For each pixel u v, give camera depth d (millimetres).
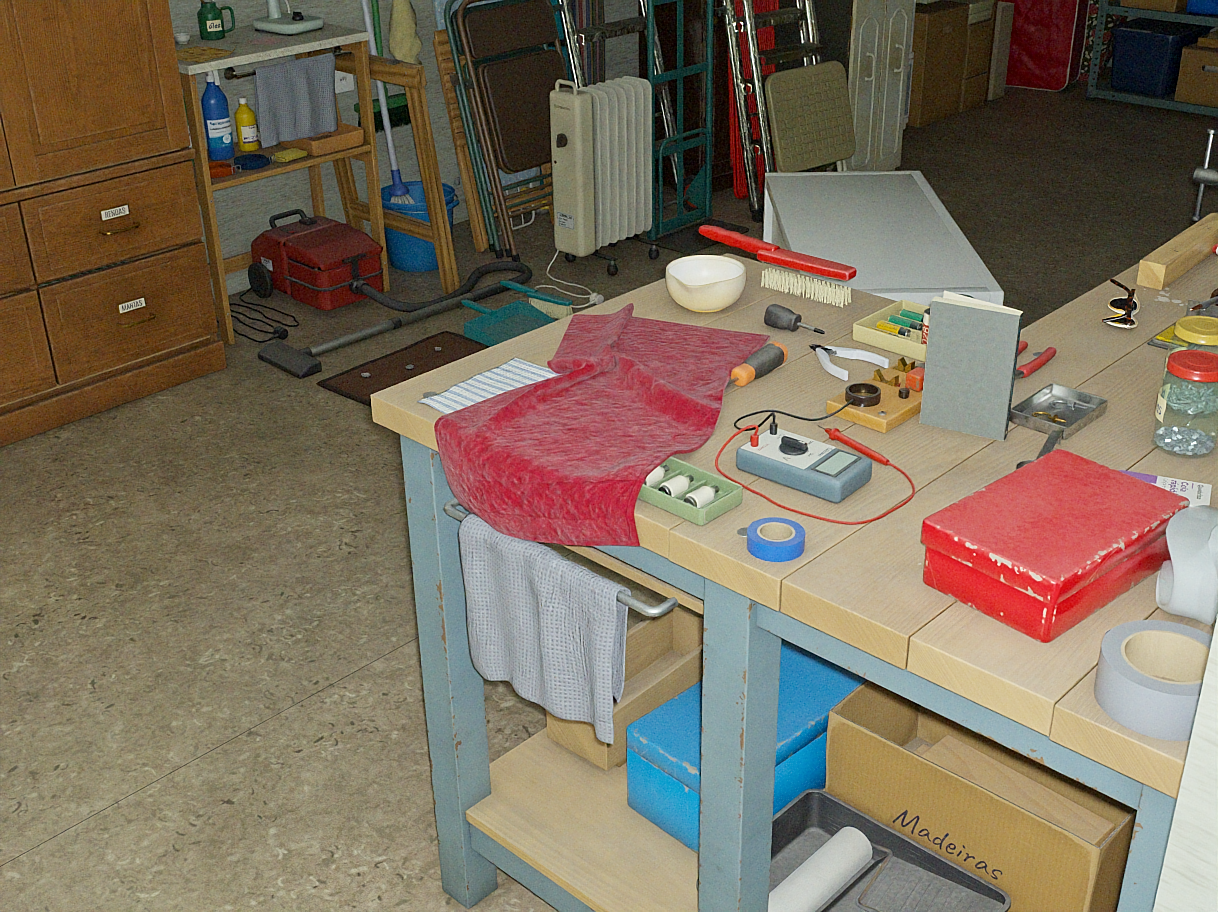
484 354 2001
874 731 2181
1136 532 1395
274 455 3661
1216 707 1023
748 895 1757
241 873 2330
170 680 2805
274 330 4341
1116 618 1395
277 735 2646
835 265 2127
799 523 1568
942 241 2751
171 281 3937
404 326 4428
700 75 5344
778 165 5100
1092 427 1766
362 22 4747
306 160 4324
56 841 2404
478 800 2179
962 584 1412
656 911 1976
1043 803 2040
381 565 3174
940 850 1985
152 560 3209
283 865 2345
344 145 4416
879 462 1686
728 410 1827
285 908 2259
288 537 3290
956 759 2128
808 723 2101
